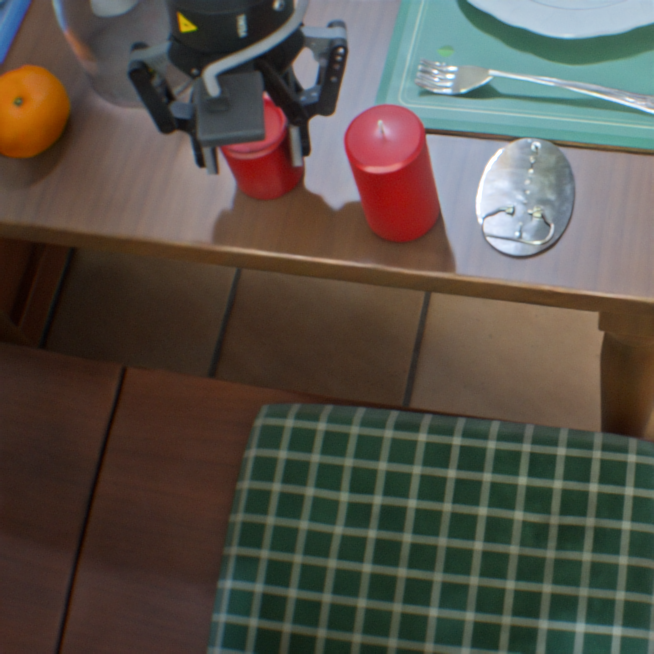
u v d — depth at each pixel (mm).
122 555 924
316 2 818
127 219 733
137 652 886
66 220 732
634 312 729
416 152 654
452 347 1500
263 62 628
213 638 875
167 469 962
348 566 894
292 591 883
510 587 889
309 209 738
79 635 889
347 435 947
